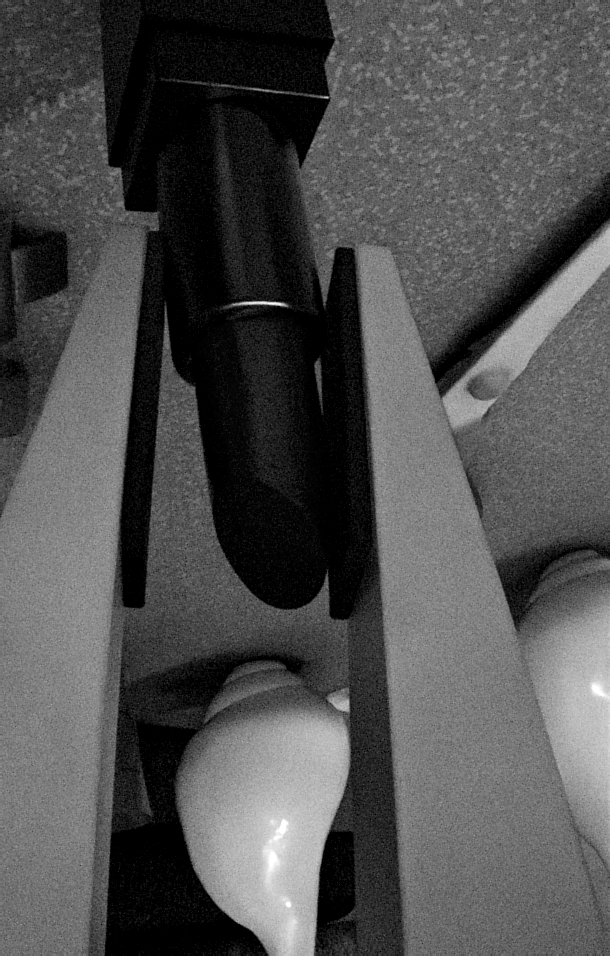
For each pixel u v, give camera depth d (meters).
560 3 0.154
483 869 0.070
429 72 0.165
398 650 0.079
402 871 0.069
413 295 0.223
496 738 0.076
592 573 0.384
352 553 0.087
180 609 0.375
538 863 0.071
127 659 0.417
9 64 0.147
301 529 0.090
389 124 0.174
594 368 0.267
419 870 0.070
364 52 0.158
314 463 0.092
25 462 0.084
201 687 0.475
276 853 0.402
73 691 0.074
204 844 0.408
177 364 0.099
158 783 0.504
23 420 0.202
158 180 0.103
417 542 0.085
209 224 0.096
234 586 0.364
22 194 0.172
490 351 0.232
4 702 0.072
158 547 0.321
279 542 0.092
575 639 0.364
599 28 0.160
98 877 0.072
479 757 0.075
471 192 0.195
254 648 0.434
